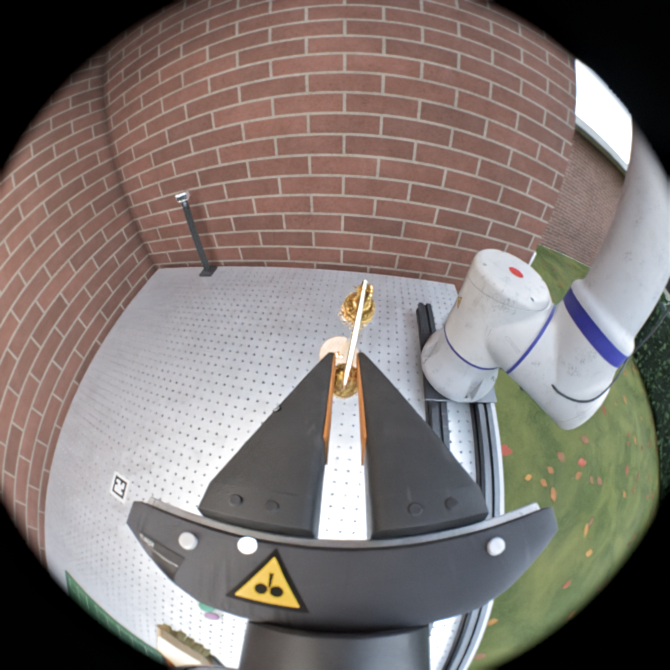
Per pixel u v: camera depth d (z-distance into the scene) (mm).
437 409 470
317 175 619
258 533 56
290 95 417
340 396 183
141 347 622
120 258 725
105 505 296
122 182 586
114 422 452
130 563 214
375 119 461
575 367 218
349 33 240
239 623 186
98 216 537
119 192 601
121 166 526
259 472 73
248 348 624
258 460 78
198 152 548
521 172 460
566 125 248
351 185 633
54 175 236
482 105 342
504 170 478
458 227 676
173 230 796
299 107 448
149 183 615
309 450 85
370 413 106
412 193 622
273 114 465
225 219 759
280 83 384
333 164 586
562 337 240
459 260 772
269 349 623
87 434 408
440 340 476
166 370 572
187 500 365
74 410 445
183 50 212
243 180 640
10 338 211
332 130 502
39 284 330
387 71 334
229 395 538
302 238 804
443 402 479
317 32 241
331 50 294
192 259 915
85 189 418
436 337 505
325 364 157
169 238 828
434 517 53
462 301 378
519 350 298
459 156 493
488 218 621
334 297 750
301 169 606
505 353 322
